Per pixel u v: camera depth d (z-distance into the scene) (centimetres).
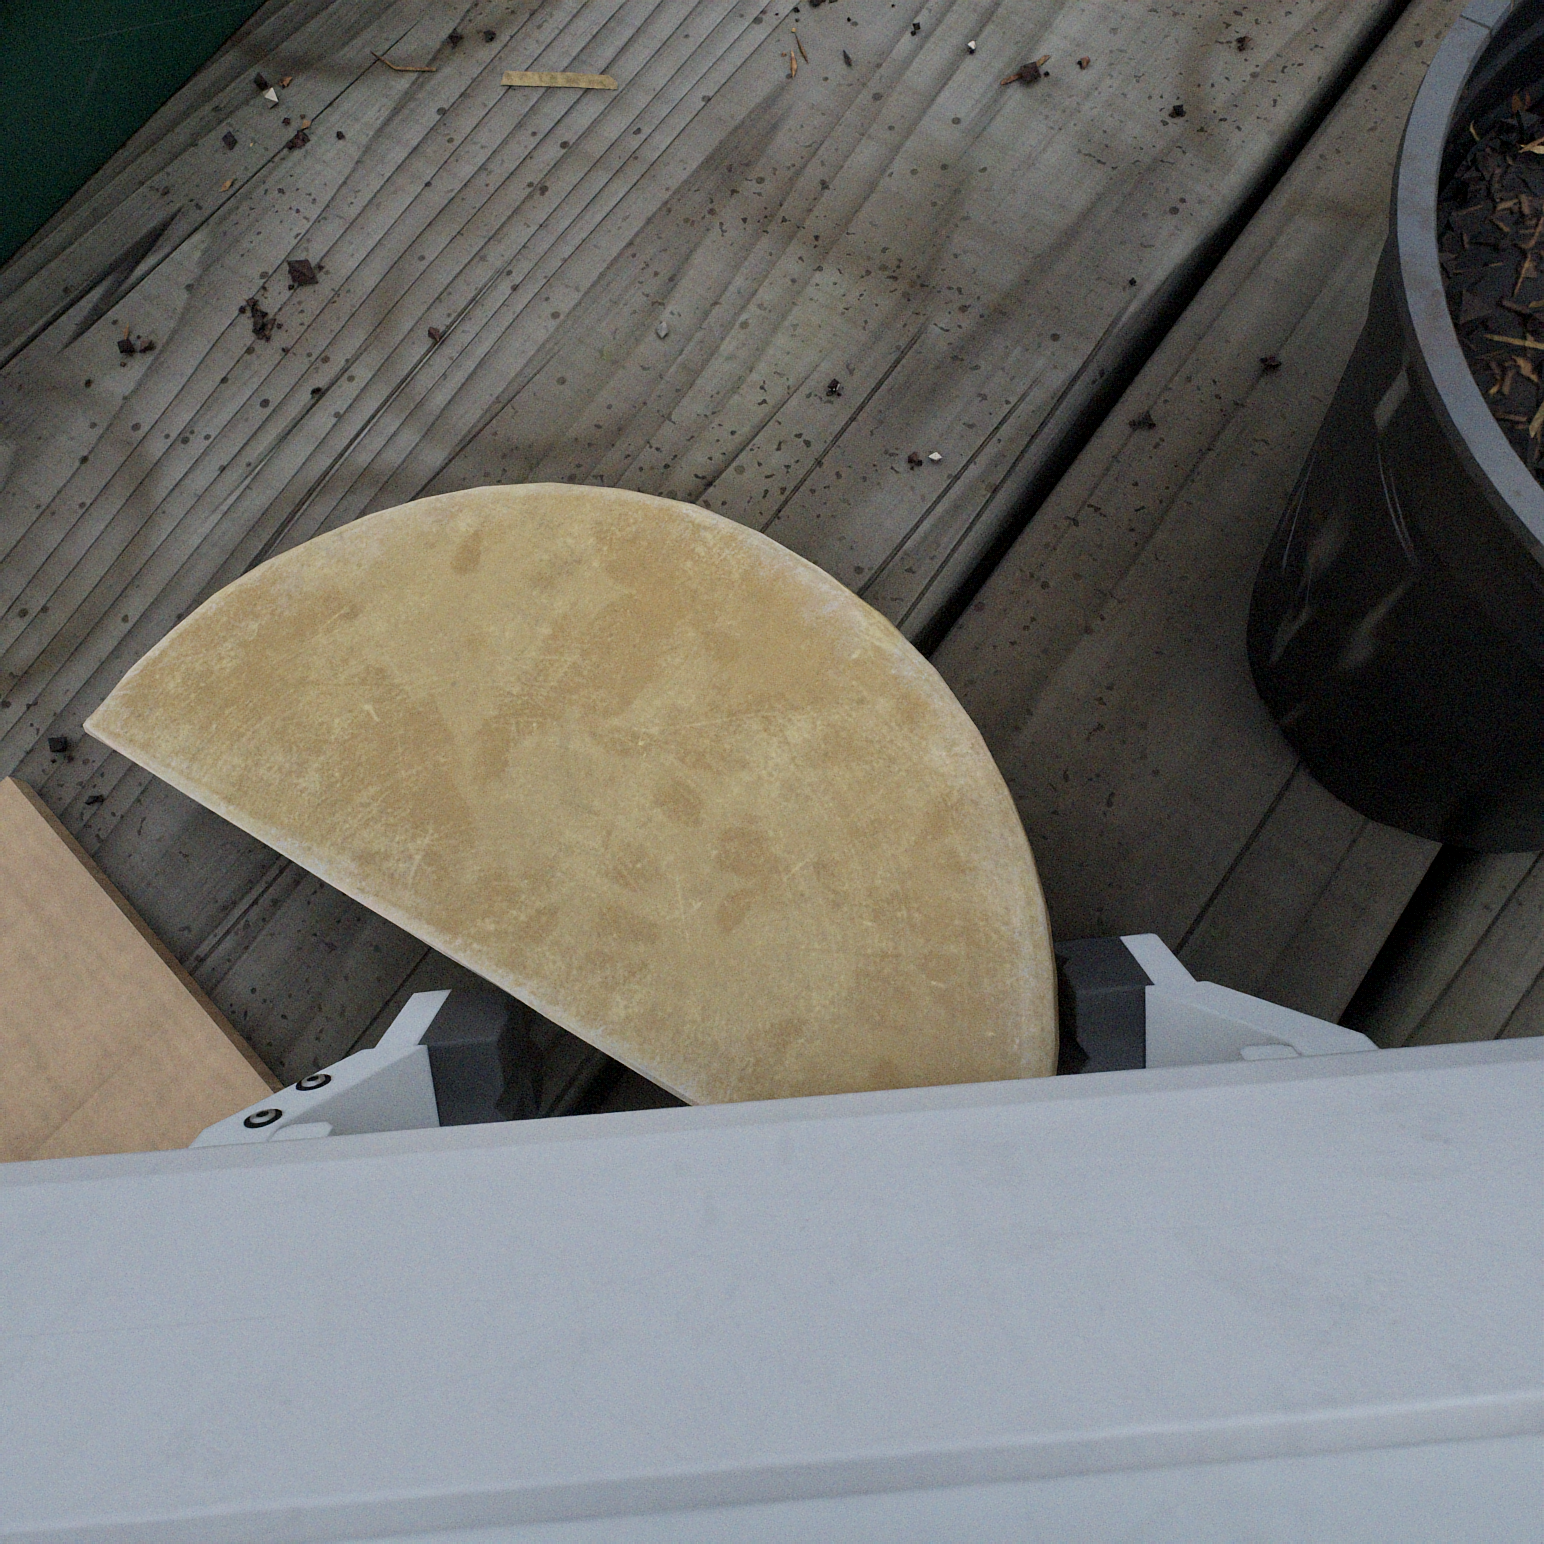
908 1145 8.7
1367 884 15.5
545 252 19.9
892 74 20.5
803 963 12.8
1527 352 9.8
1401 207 8.8
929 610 17.5
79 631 18.4
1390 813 15.0
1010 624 17.1
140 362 20.0
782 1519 5.9
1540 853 15.4
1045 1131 8.7
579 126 20.8
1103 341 18.4
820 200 19.8
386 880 13.6
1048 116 19.9
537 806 13.8
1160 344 18.7
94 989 16.1
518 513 15.3
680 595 14.7
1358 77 19.8
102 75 20.2
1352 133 19.3
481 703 14.3
